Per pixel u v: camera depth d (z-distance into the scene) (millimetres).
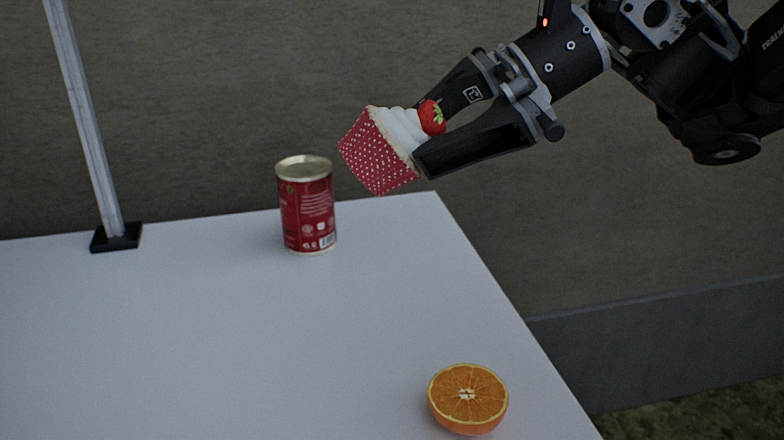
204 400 574
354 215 887
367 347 636
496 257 1262
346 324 670
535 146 1156
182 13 896
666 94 491
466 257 785
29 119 913
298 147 1040
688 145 571
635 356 1493
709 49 476
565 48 431
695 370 1580
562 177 1206
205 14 904
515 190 1193
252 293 722
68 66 709
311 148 1047
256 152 1026
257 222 872
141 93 935
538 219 1242
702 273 1440
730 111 518
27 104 903
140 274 760
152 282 744
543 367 608
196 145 995
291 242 787
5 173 942
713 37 505
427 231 844
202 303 706
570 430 538
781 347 1625
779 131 1289
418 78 1034
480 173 1155
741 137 560
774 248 1460
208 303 706
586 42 429
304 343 643
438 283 736
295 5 929
